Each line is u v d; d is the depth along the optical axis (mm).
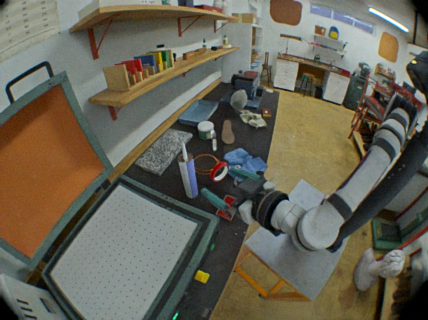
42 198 348
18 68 224
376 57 2340
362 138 2028
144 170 803
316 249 159
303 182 769
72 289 248
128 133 807
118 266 335
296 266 469
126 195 518
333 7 2210
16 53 194
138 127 867
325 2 2232
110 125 683
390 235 852
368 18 1822
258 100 1323
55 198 388
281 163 1989
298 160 2011
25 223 275
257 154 862
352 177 167
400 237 774
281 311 784
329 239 155
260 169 771
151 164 803
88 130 441
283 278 451
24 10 137
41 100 297
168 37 839
